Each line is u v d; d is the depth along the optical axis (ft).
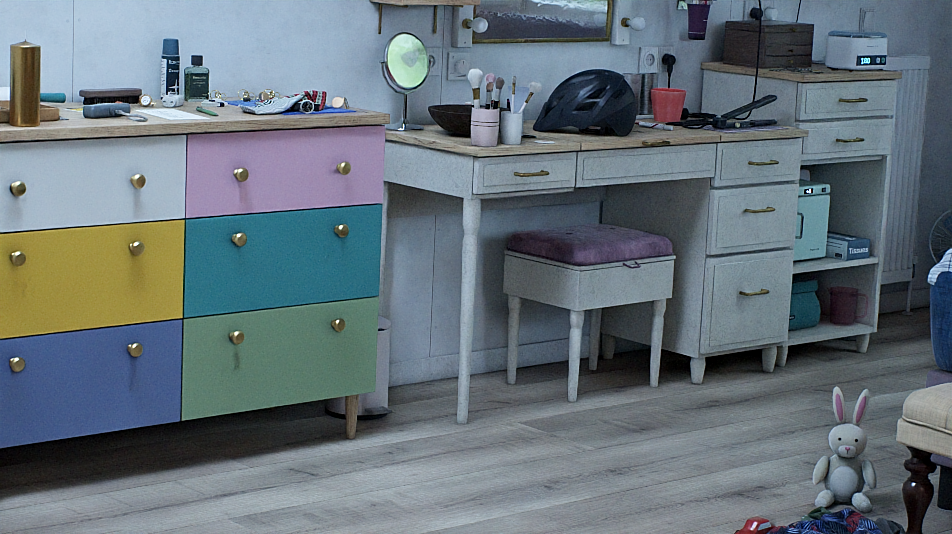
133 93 17.255
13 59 15.340
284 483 16.608
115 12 17.405
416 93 19.632
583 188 21.102
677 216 20.584
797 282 21.947
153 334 16.347
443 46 19.751
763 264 20.817
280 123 16.754
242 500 16.102
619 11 21.030
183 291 16.481
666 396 20.111
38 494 16.013
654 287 20.132
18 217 15.412
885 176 22.127
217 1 18.036
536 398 19.782
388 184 19.307
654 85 21.196
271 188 16.850
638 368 21.241
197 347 16.637
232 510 15.835
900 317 24.528
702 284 20.402
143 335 16.289
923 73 24.021
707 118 21.310
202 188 16.420
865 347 22.455
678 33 21.771
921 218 24.965
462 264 18.469
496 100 18.231
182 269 16.423
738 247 20.545
